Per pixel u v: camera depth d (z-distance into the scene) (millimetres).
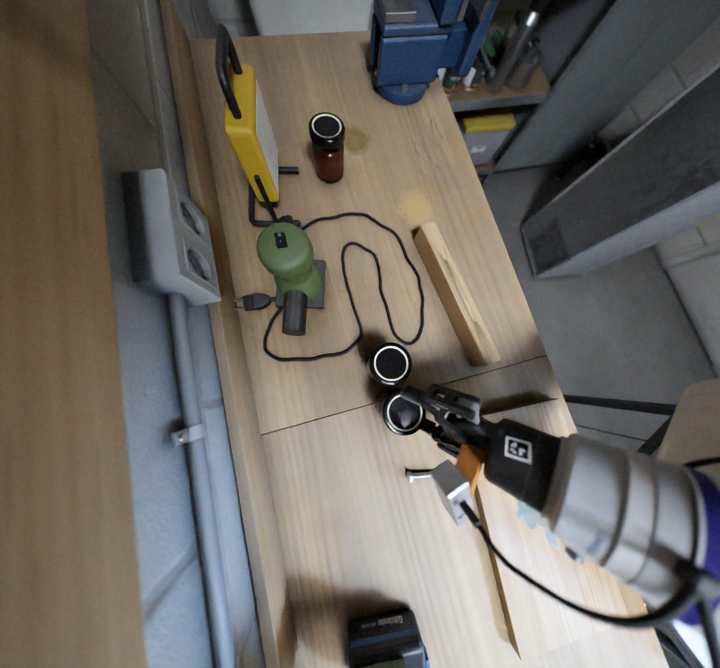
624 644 330
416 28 382
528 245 1470
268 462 329
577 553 153
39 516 87
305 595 305
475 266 419
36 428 92
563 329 1426
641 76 1123
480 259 423
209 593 185
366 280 395
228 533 238
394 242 413
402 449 350
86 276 126
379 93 468
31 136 116
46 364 100
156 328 209
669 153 837
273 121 436
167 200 212
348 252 401
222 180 404
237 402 289
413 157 451
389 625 291
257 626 248
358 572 315
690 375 1450
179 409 213
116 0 271
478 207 444
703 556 100
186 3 554
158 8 385
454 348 387
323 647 296
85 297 123
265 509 294
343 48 485
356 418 352
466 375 380
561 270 1366
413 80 453
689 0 872
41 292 104
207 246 269
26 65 122
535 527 330
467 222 435
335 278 390
